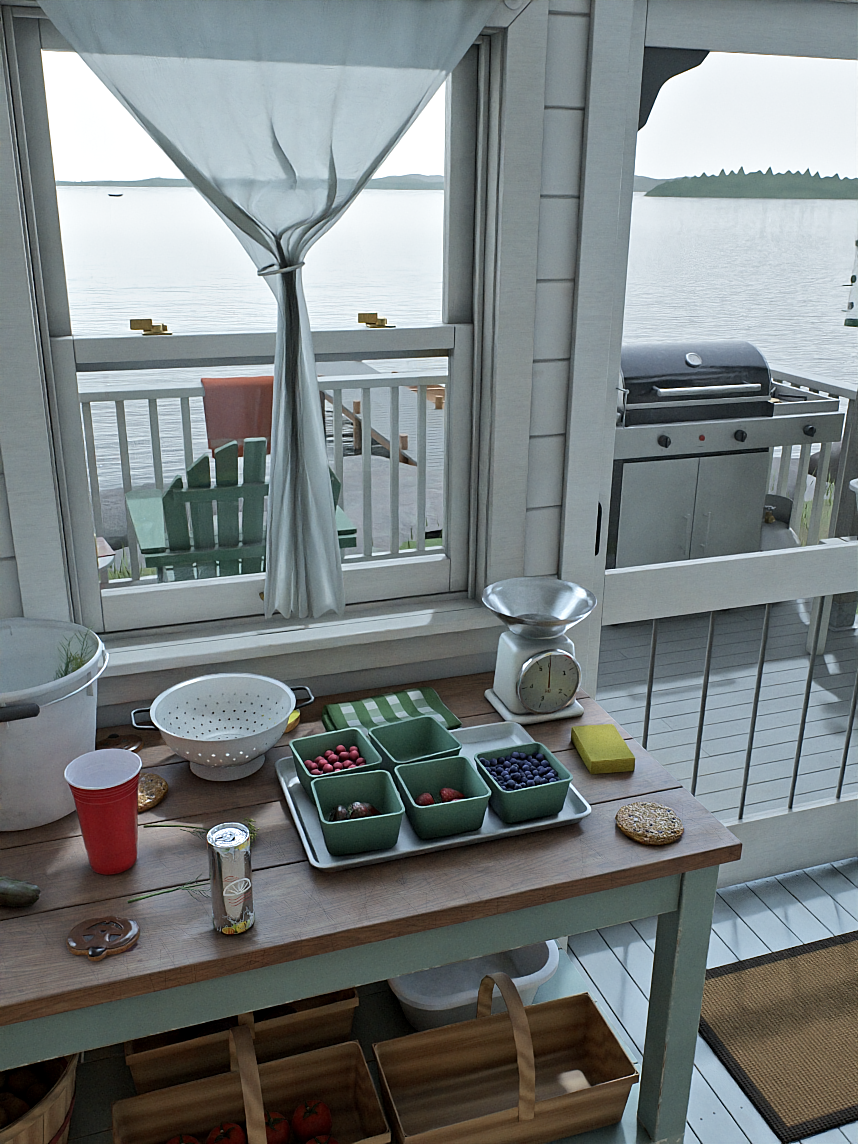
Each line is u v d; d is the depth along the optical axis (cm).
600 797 159.6
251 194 151.6
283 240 156.9
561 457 192.6
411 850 142.8
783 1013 223.2
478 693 192.0
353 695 190.7
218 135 150.5
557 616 185.0
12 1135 142.6
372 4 152.3
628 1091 168.1
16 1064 124.1
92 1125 169.9
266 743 168.1
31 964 124.1
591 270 180.1
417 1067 175.9
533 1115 162.0
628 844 148.2
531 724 181.1
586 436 190.8
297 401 164.7
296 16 147.9
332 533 175.6
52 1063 169.0
